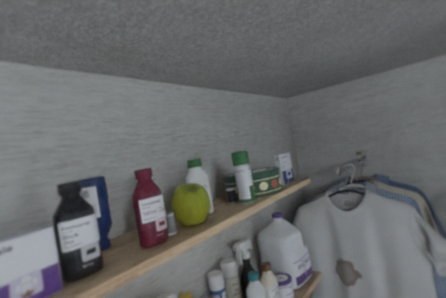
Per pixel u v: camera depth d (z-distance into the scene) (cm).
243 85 115.7
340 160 157.3
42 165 60.8
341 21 67.3
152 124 85.9
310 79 128.0
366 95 147.1
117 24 50.7
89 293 41.0
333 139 158.2
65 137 65.3
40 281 40.7
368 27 74.6
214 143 108.7
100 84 74.1
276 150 150.1
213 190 104.3
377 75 143.5
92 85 72.3
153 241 56.7
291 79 120.8
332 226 120.1
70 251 45.0
